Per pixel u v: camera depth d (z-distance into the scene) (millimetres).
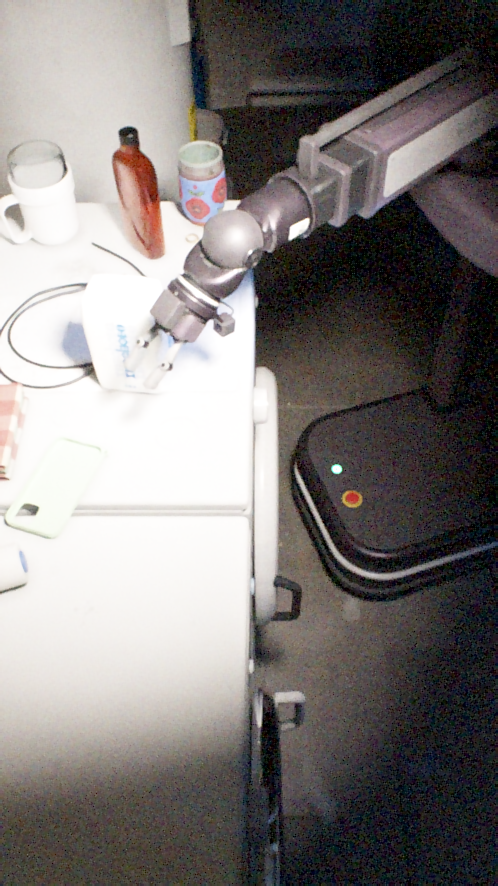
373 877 1556
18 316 1178
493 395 2360
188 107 1742
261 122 3425
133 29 1476
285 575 1997
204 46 3083
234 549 915
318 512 1894
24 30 1417
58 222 1253
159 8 1498
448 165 1149
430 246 2830
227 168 3202
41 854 716
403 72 3476
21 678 824
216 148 1244
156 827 727
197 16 3065
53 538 934
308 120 3396
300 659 1850
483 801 1638
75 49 1452
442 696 1783
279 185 879
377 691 1795
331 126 881
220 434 1027
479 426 1936
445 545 1737
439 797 1646
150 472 991
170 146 1725
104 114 1568
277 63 3456
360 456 1890
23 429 1045
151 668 826
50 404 1072
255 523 1283
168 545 922
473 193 1105
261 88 3552
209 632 850
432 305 2627
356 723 1750
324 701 1784
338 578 1876
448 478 1839
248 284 1220
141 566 905
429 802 1641
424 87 983
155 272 1246
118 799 744
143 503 967
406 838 1599
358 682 1810
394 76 3492
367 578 1821
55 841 723
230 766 760
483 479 1834
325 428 1950
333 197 915
